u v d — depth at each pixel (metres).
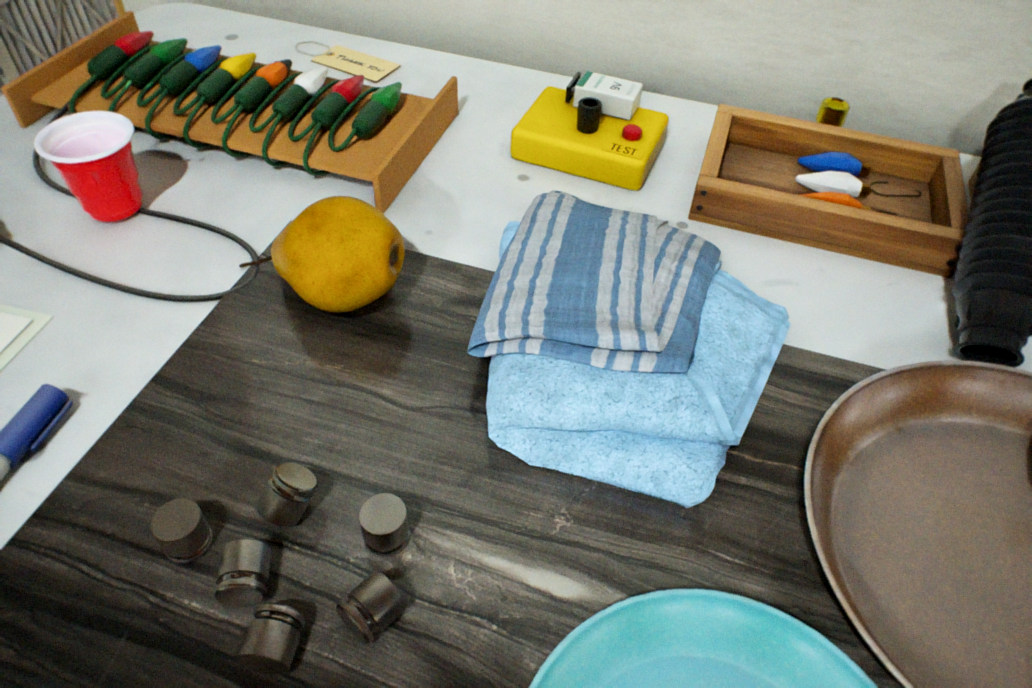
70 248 0.463
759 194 0.481
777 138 0.551
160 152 0.538
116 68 0.567
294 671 0.294
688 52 0.615
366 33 0.697
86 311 0.427
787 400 0.399
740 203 0.486
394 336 0.419
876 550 0.334
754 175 0.537
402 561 0.327
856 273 0.477
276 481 0.321
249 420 0.376
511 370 0.366
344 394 0.390
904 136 0.607
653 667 0.296
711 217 0.502
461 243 0.482
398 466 0.361
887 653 0.300
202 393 0.386
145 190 0.507
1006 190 0.423
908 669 0.298
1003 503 0.353
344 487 0.352
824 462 0.352
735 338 0.405
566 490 0.355
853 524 0.342
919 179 0.539
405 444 0.370
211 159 0.534
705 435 0.343
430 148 0.550
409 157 0.516
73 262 0.455
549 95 0.564
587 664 0.288
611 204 0.517
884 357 0.427
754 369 0.395
